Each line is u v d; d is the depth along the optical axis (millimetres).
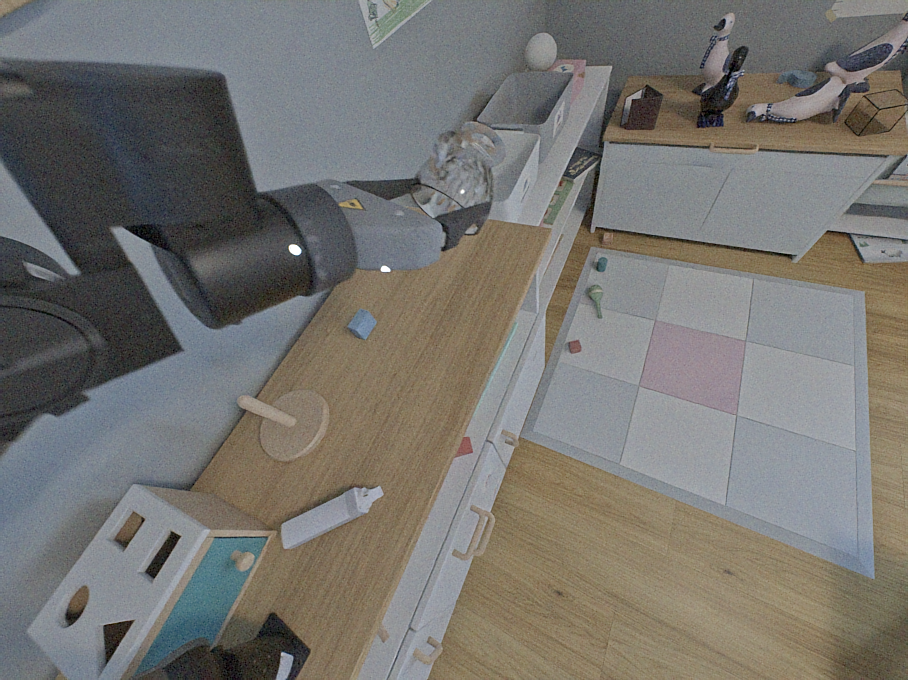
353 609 450
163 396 531
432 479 509
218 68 477
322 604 460
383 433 562
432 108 922
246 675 368
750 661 860
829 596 886
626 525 1053
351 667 420
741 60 975
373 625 436
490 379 871
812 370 1145
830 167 1054
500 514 1143
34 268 126
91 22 366
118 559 412
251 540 478
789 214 1211
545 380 1334
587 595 992
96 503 492
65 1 348
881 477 979
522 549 1081
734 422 1120
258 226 167
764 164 1121
